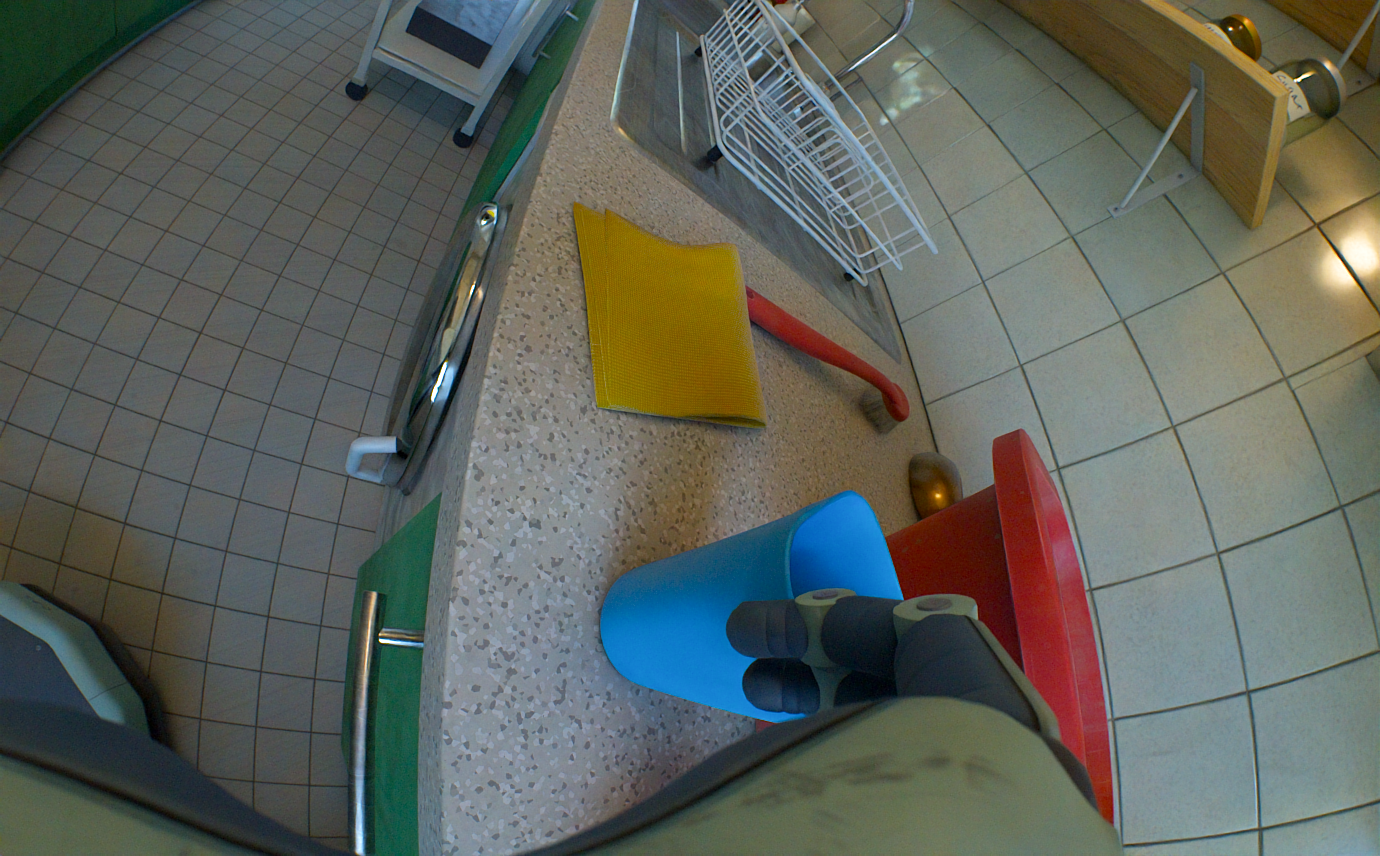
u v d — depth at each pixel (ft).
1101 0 1.136
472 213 1.781
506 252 0.732
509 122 3.380
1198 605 0.981
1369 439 0.612
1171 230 1.297
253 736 1.660
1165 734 0.911
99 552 1.372
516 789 0.394
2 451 1.020
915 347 2.182
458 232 2.130
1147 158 1.394
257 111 2.719
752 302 1.070
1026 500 0.407
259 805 1.497
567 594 0.539
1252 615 0.825
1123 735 1.018
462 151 4.353
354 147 3.406
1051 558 0.367
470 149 4.445
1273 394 0.920
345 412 2.796
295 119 2.994
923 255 2.273
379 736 0.948
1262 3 0.844
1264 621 0.786
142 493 1.659
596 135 0.959
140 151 1.907
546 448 0.598
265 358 2.464
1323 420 0.759
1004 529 0.407
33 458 1.172
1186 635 0.981
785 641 0.249
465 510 0.490
